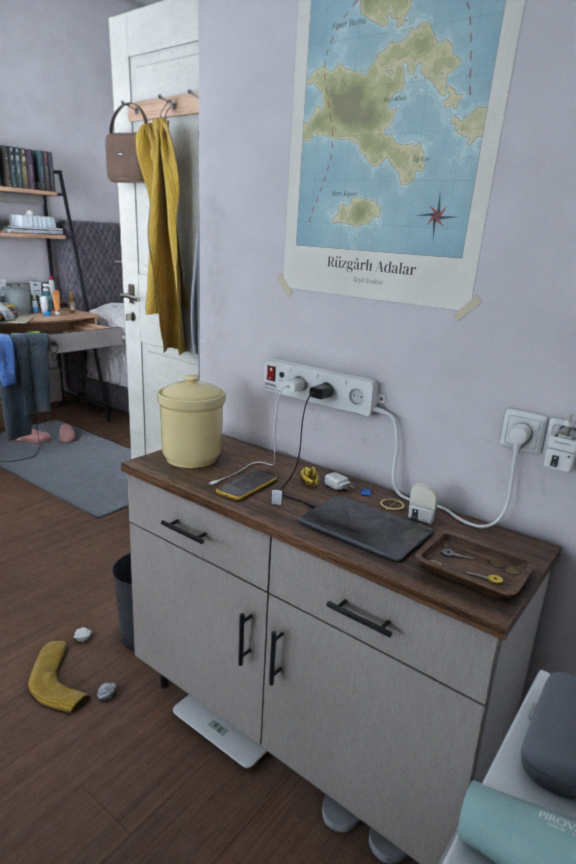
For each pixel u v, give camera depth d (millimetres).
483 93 1104
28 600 2148
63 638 1963
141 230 2320
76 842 1337
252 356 1619
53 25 3747
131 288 2431
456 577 1043
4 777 1480
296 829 1385
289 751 1372
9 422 3264
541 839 529
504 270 1154
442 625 1024
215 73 1469
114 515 2793
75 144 4034
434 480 1360
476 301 1201
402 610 1070
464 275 1203
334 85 1281
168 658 1603
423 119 1182
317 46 1285
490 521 1299
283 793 1469
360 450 1469
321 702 1264
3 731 1608
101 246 4138
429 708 1086
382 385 1385
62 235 3850
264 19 1350
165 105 2004
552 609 1261
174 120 2050
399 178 1240
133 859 1307
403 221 1256
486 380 1228
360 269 1347
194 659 1526
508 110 1086
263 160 1442
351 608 1146
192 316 2002
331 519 1240
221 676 1470
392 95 1209
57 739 1589
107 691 1715
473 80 1110
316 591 1194
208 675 1504
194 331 2048
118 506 2868
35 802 1422
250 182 1482
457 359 1256
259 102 1410
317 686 1260
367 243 1320
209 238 1612
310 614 1226
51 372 4264
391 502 1356
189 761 1541
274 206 1454
